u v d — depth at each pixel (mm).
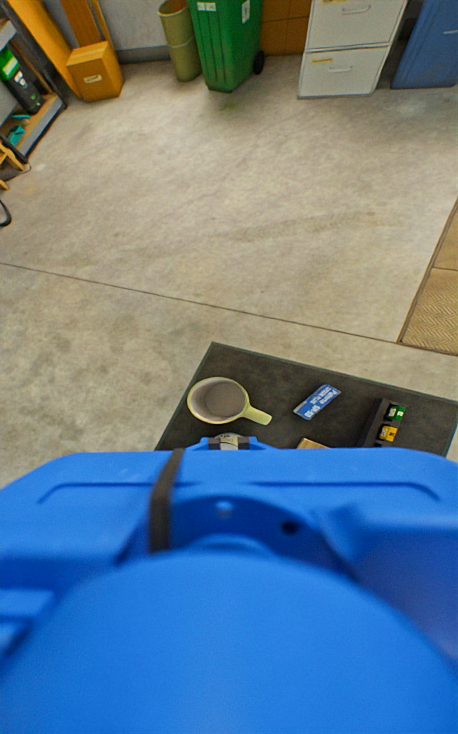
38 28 1818
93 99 2107
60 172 1985
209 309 1402
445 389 1069
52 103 2077
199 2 1423
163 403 1321
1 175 2144
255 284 1381
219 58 1627
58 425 1420
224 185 1601
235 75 1699
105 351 1478
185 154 1744
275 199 1493
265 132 1640
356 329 1208
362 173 1413
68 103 2202
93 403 1408
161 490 64
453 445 1014
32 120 2077
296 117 1616
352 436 405
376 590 50
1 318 1723
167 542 57
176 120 1851
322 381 436
